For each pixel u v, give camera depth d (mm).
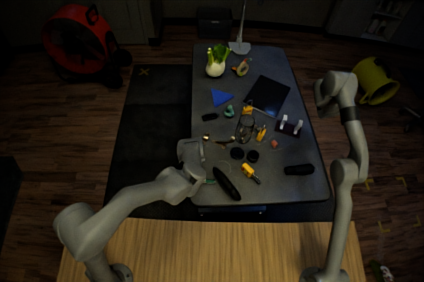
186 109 2131
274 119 1011
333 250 559
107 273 479
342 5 2568
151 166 1796
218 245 737
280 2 2703
